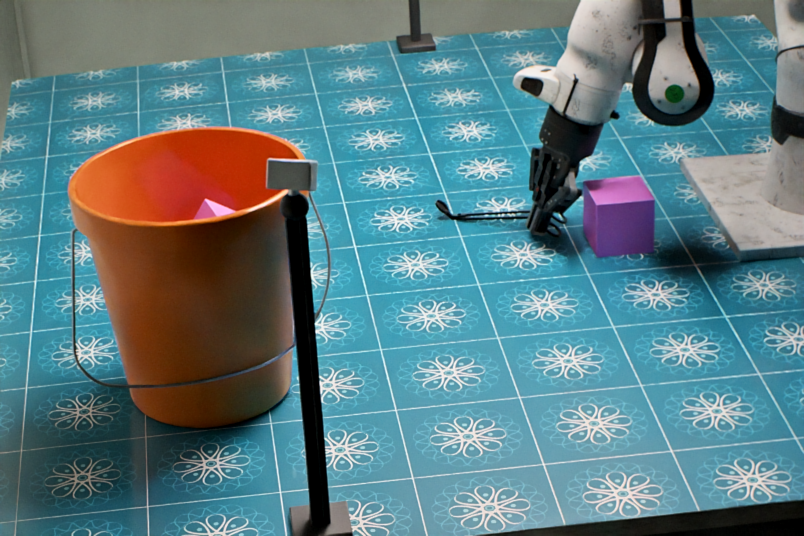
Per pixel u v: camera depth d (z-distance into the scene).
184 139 2.106
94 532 1.935
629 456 1.975
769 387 2.070
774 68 2.872
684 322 2.206
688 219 2.435
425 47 3.012
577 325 2.217
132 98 2.942
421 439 2.033
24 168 2.742
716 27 3.041
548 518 1.892
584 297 2.274
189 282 1.949
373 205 2.535
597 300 2.265
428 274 2.353
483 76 2.908
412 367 2.163
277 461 2.019
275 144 2.061
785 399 2.047
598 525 1.884
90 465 2.042
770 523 1.912
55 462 2.053
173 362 2.024
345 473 1.989
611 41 2.214
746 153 2.602
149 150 2.102
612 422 2.033
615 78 2.252
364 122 2.782
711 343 2.160
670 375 2.107
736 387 2.075
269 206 1.921
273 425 2.081
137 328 2.014
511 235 2.429
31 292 2.400
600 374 2.119
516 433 2.029
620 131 2.692
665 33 2.130
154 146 2.102
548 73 2.298
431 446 2.020
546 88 2.285
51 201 2.633
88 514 1.963
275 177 1.671
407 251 2.411
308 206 1.692
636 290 2.280
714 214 2.414
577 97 2.260
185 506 1.961
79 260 2.466
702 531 1.911
